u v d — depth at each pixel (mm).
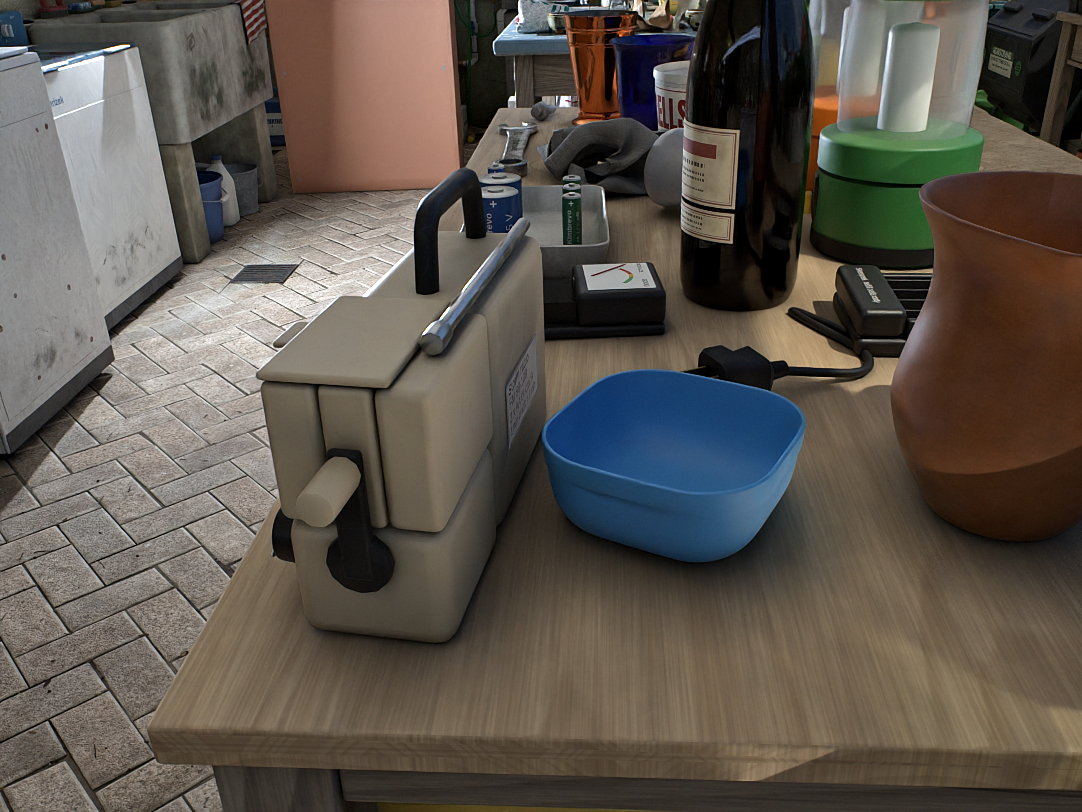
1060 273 324
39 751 1539
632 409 462
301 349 328
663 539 377
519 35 2576
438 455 317
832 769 313
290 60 4352
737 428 446
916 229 689
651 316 601
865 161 680
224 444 2427
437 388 312
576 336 606
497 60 5871
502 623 366
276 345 337
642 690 333
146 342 3032
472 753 320
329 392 311
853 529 415
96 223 2965
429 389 308
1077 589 375
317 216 4265
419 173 4600
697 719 320
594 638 357
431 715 325
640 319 602
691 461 453
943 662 341
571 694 332
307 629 366
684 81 927
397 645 357
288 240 3957
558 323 611
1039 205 407
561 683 337
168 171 3555
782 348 586
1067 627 356
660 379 456
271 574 398
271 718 326
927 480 399
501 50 2509
